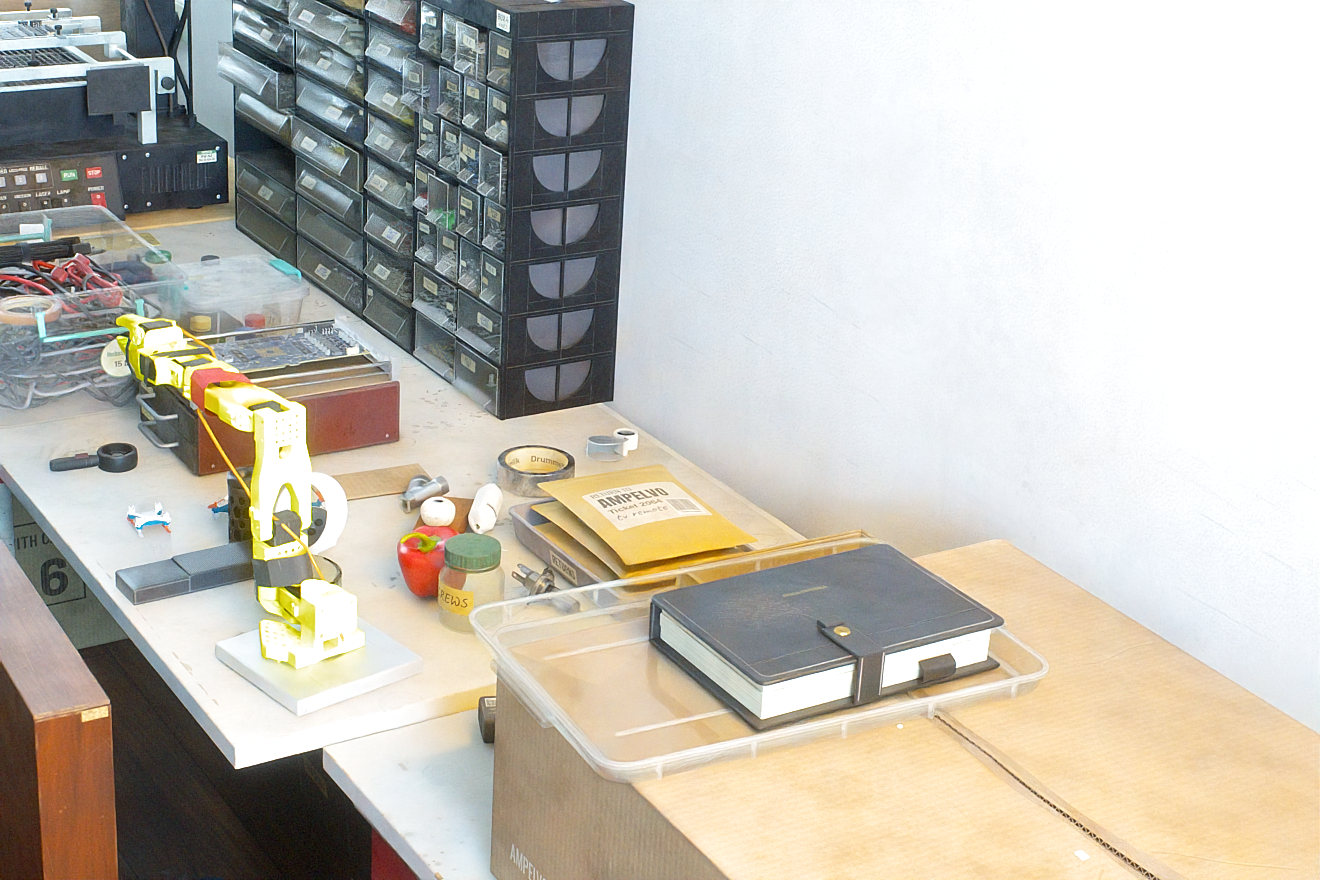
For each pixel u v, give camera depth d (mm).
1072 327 2188
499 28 2741
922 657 1834
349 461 2754
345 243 3304
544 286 2955
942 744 1762
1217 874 1602
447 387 3014
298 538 2244
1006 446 2305
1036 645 1934
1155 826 1661
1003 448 2309
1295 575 1985
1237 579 2048
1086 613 1998
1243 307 1988
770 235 2618
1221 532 2056
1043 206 2197
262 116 3514
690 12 2692
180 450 2708
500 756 1893
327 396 2736
